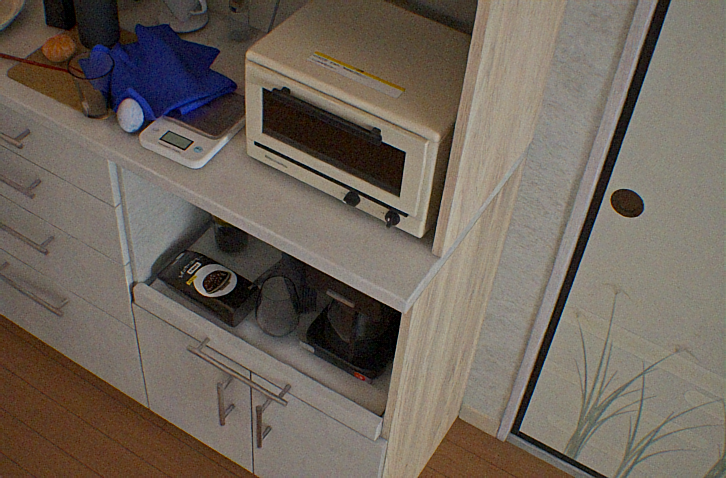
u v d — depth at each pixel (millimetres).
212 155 1590
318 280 1656
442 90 1399
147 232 1834
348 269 1447
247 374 1831
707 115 1497
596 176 1661
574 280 1883
